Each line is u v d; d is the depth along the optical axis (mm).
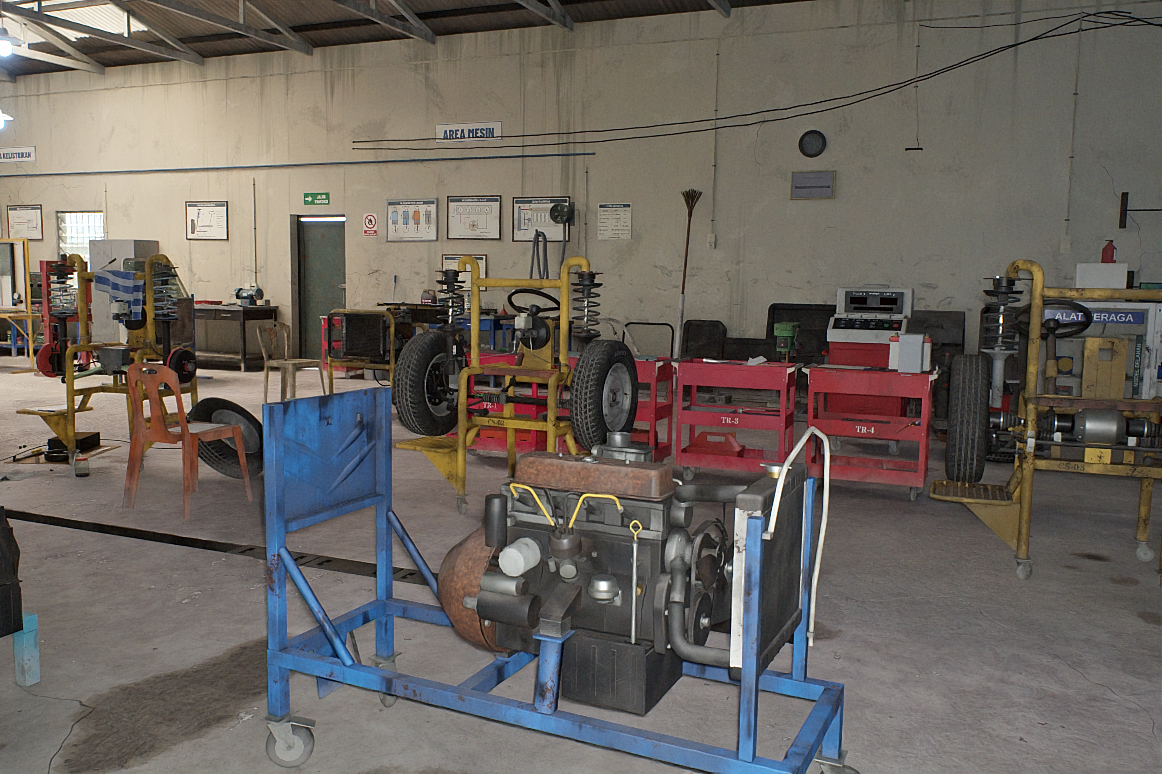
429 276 12478
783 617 2244
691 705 3043
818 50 10348
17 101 15053
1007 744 2817
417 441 5602
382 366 8783
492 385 11591
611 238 11453
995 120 9749
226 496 5777
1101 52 9335
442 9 11669
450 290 5406
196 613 3794
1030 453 4302
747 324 10927
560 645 2243
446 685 2371
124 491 5430
